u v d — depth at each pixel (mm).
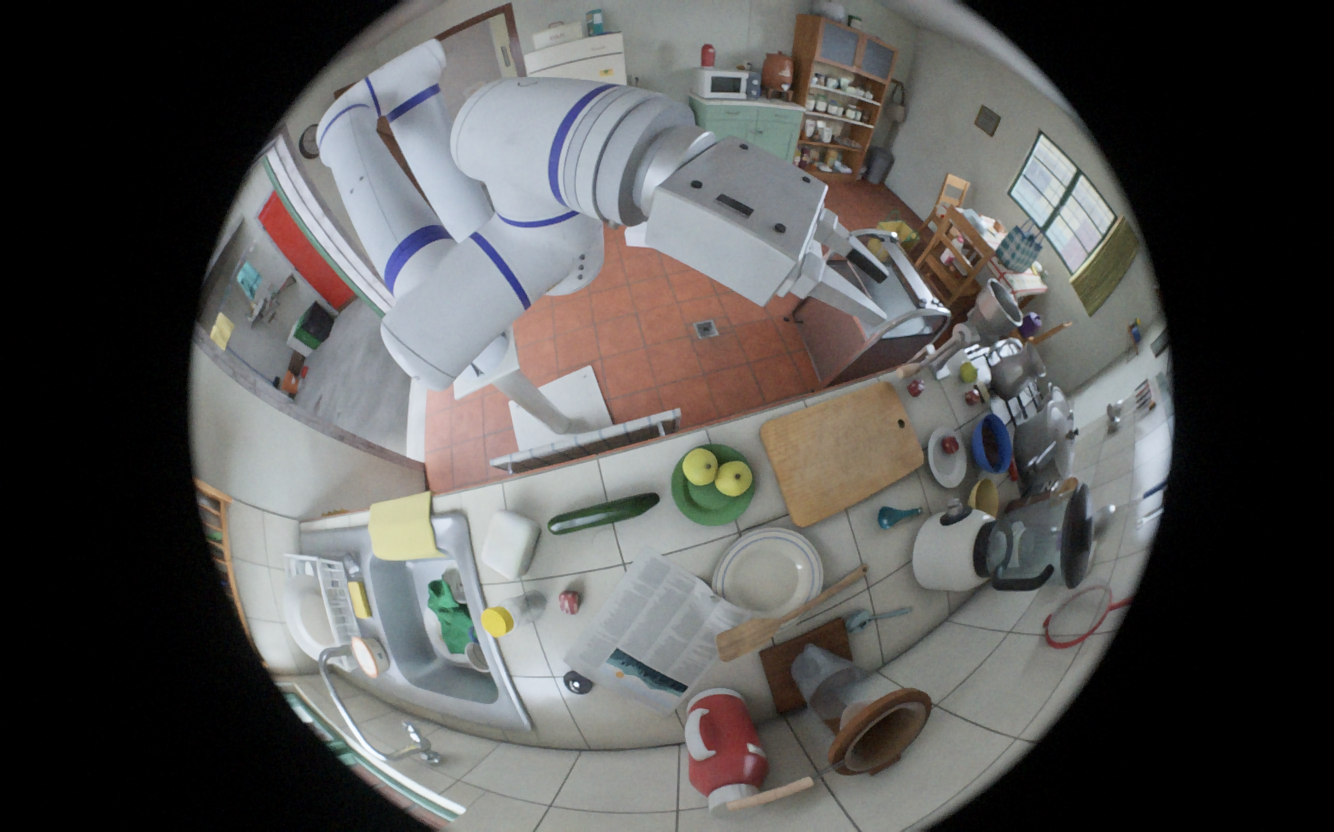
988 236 1183
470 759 182
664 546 479
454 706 305
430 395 1583
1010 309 364
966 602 381
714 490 508
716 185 132
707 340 1676
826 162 2418
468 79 1280
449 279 191
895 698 157
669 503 506
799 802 110
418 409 1548
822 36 888
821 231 170
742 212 128
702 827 95
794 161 2252
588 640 412
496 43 1049
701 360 1630
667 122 125
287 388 1482
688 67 1423
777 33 1068
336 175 117
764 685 374
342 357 1772
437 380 213
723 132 1784
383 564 467
